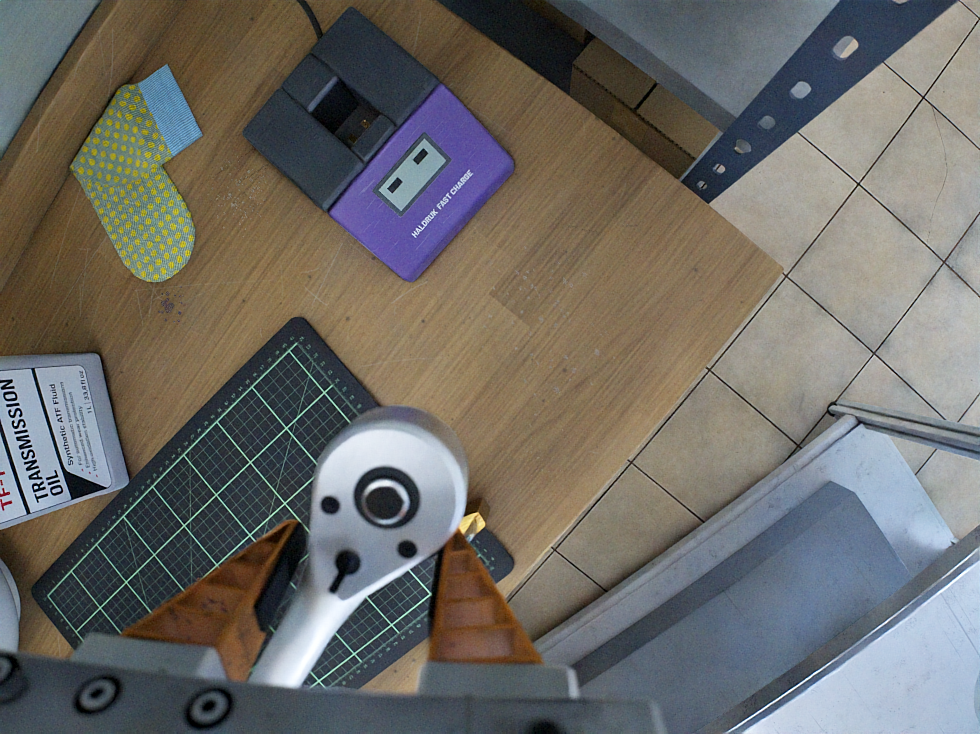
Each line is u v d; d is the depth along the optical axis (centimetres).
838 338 125.7
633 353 45.0
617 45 38.8
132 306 49.3
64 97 43.2
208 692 7.6
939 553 112.0
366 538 12.6
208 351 48.7
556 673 9.7
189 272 48.5
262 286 47.8
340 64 38.7
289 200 47.1
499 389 46.3
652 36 36.5
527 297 45.5
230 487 48.9
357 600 13.4
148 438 50.0
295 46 46.1
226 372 48.7
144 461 50.2
